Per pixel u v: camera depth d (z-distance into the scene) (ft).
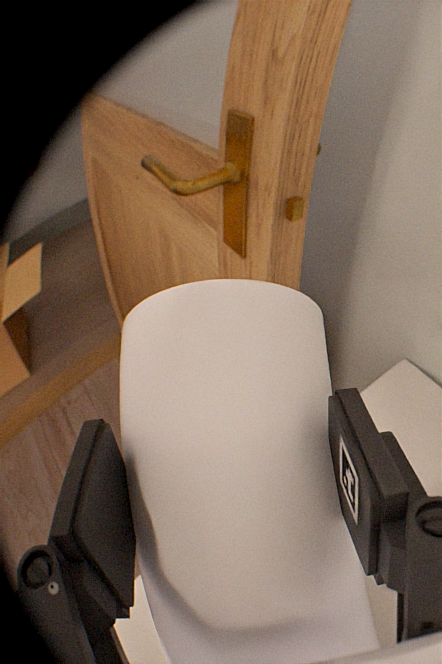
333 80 1.204
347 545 0.350
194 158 1.087
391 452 0.320
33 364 3.496
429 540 0.231
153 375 0.278
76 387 3.615
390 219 1.470
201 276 1.612
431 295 1.568
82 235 5.045
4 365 2.904
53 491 2.865
